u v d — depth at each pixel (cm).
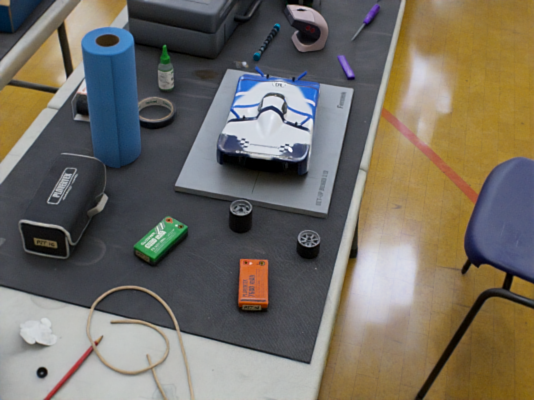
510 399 207.2
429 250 247.9
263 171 150.6
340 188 149.6
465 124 299.7
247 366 118.5
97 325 123.3
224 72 178.5
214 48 180.8
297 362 119.4
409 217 259.2
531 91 318.5
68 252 132.1
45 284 128.8
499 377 212.4
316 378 117.4
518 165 203.8
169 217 139.0
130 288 128.5
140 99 169.3
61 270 131.2
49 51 328.4
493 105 310.0
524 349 219.8
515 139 293.7
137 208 143.3
